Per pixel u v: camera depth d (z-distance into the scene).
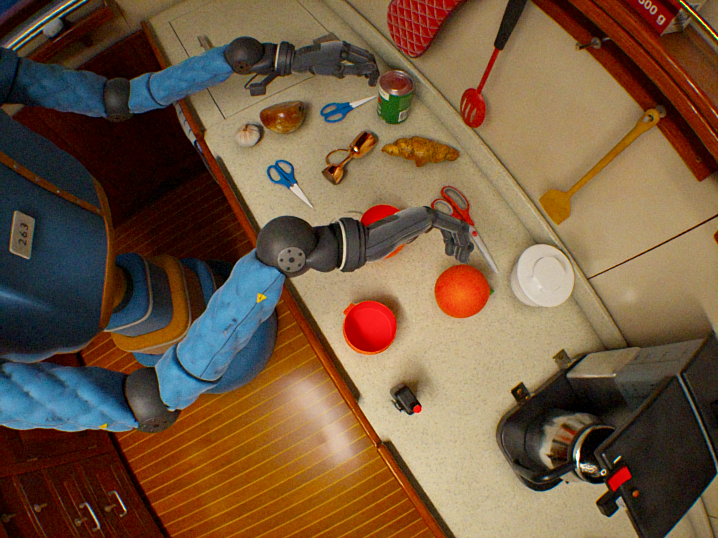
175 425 1.479
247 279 0.406
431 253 0.743
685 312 0.468
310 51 0.587
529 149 0.637
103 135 1.237
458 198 0.776
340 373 0.682
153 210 1.744
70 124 1.092
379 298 0.719
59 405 0.352
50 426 0.347
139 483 1.401
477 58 0.612
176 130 1.464
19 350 0.431
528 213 0.723
